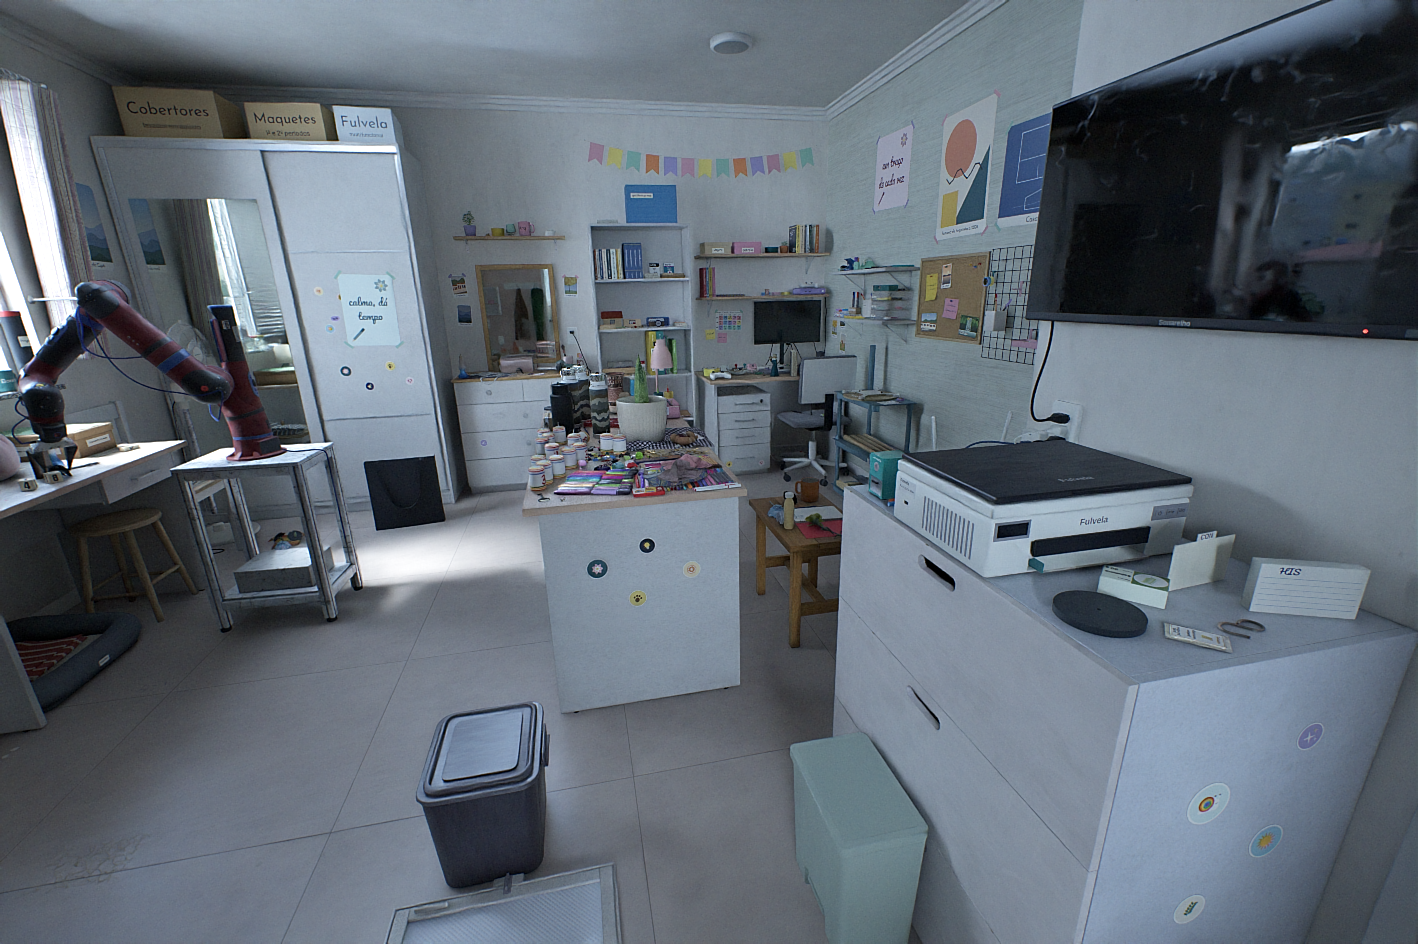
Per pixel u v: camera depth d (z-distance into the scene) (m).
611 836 1.554
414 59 3.299
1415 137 0.725
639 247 4.197
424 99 3.854
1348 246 0.796
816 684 2.131
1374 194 0.766
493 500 4.141
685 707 2.030
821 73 3.669
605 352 4.563
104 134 3.278
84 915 1.386
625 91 3.907
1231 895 0.895
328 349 3.697
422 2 2.666
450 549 3.352
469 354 4.380
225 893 1.430
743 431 4.422
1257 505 1.000
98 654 2.282
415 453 3.980
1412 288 0.739
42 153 2.647
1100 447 1.294
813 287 4.671
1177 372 1.114
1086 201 1.188
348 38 3.014
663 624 1.989
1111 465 1.094
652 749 1.847
